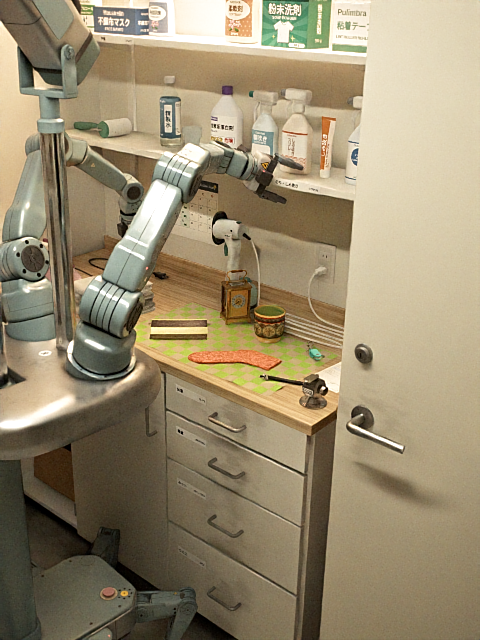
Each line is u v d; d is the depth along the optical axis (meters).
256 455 1.942
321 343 2.197
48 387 1.673
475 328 1.369
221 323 2.314
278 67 2.237
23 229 1.896
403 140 1.355
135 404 1.732
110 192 2.882
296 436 1.832
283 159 2.019
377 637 1.750
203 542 2.194
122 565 2.632
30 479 2.908
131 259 1.634
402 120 1.345
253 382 1.974
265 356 2.091
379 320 1.497
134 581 2.563
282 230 2.401
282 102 2.263
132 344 1.705
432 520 1.553
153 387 1.769
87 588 2.154
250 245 2.505
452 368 1.423
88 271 2.714
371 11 1.325
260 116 2.139
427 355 1.449
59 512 2.730
